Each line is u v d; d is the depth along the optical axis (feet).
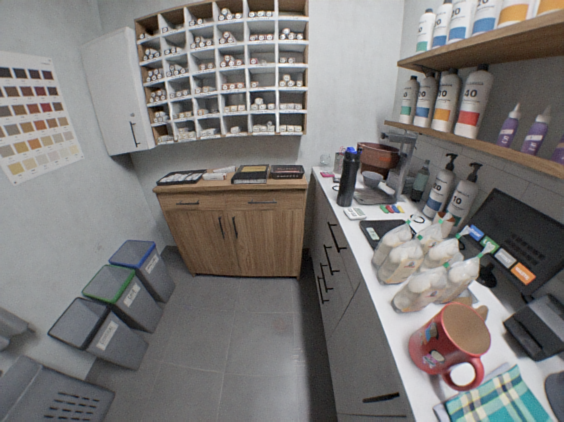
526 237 0.821
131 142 2.937
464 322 0.690
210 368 2.743
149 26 2.109
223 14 1.979
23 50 1.019
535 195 0.922
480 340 0.556
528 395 0.391
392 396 0.750
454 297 1.022
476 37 0.868
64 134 1.960
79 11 1.532
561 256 0.570
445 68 1.664
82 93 2.138
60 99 1.754
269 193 3.324
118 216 3.450
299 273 4.607
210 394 2.317
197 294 4.304
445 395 0.566
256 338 3.392
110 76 2.185
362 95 3.196
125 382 2.164
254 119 3.483
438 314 0.713
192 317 3.707
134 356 2.435
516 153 0.808
